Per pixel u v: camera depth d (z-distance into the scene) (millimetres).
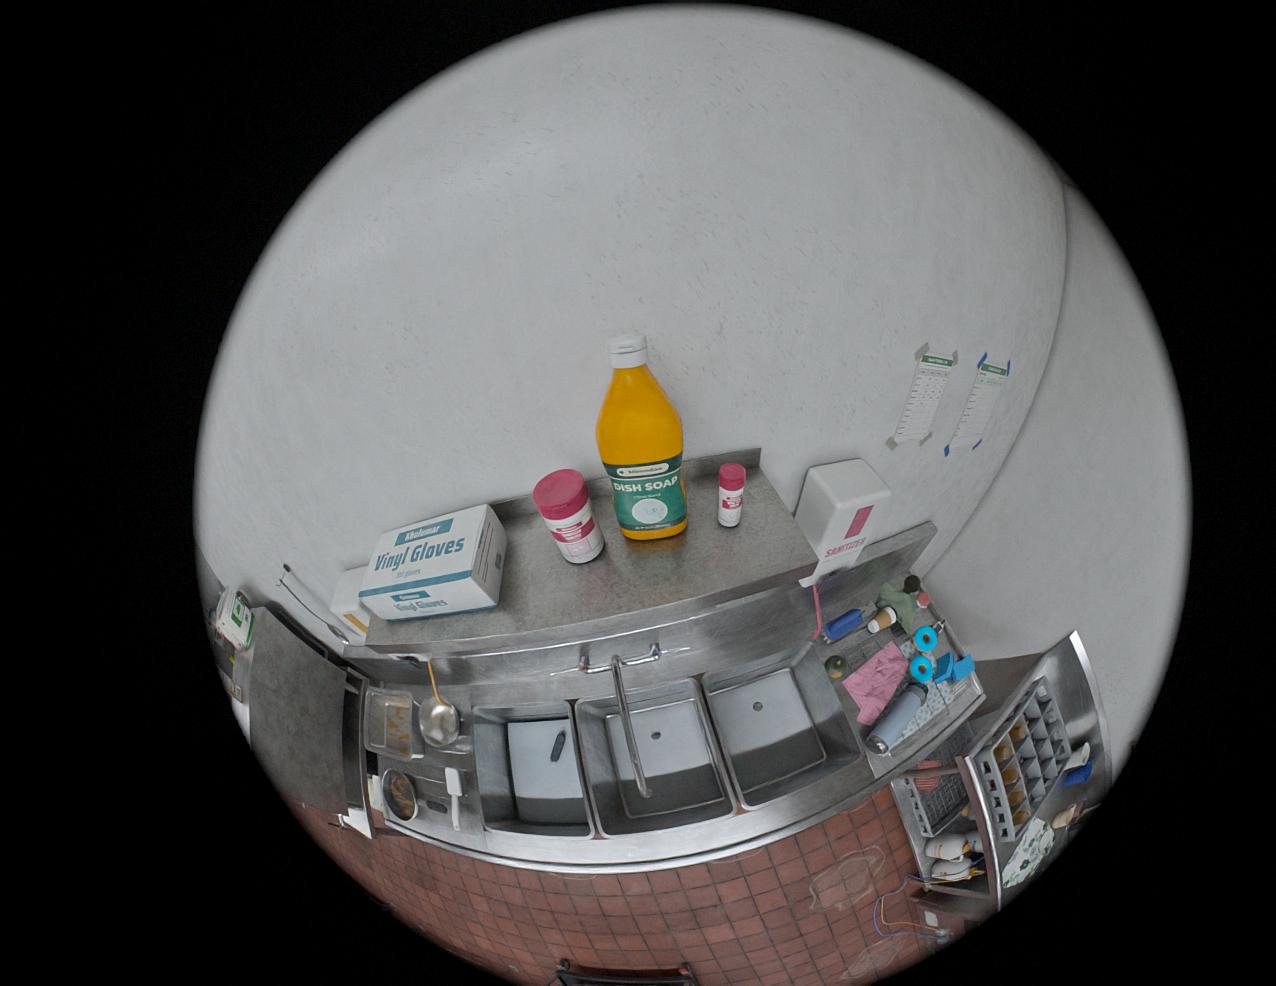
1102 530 366
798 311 335
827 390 435
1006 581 896
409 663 436
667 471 326
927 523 901
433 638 285
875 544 854
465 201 139
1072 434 475
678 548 389
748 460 486
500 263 209
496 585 335
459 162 96
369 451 272
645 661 743
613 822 591
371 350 194
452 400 290
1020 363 482
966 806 580
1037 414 630
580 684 819
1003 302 338
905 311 352
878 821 868
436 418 295
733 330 339
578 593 344
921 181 178
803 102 109
